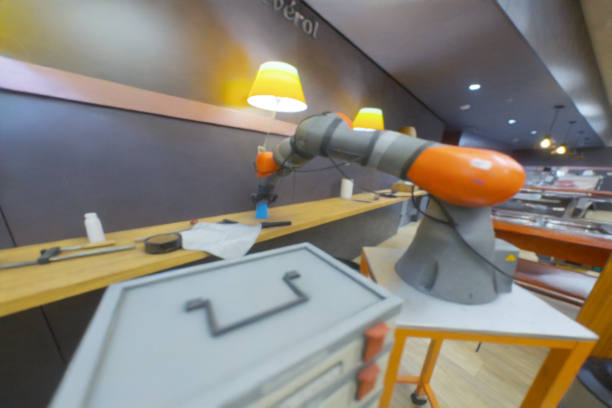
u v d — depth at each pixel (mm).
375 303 344
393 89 2166
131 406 189
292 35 1157
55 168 658
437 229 498
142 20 720
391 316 331
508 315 429
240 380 206
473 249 448
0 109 564
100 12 649
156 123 815
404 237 3300
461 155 404
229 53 945
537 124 3834
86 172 709
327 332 269
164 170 872
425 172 442
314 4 1160
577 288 1528
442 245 480
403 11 1188
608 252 1274
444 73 1935
